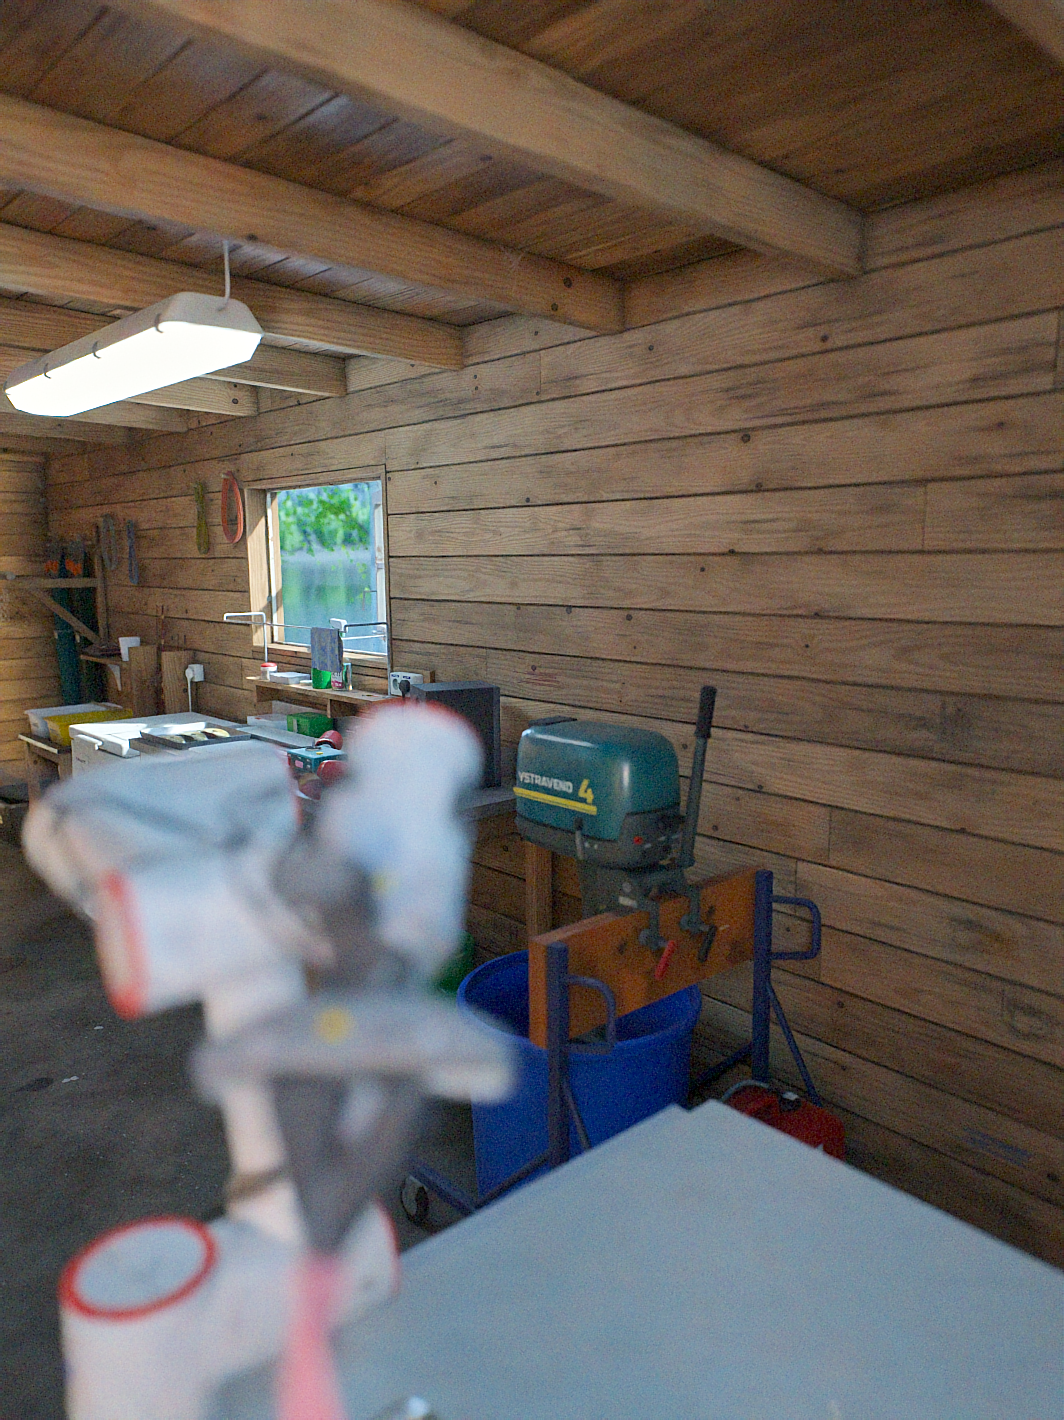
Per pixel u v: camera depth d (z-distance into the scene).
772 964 2.454
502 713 3.111
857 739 2.214
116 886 0.580
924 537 2.052
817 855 2.323
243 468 4.181
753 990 2.390
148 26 1.420
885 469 2.098
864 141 1.746
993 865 2.022
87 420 4.260
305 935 0.538
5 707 6.041
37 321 2.890
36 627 6.104
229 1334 0.828
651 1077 2.226
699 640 2.509
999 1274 1.134
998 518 1.940
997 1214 2.101
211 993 0.945
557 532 2.841
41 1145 2.747
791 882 2.383
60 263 2.308
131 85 1.590
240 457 4.191
